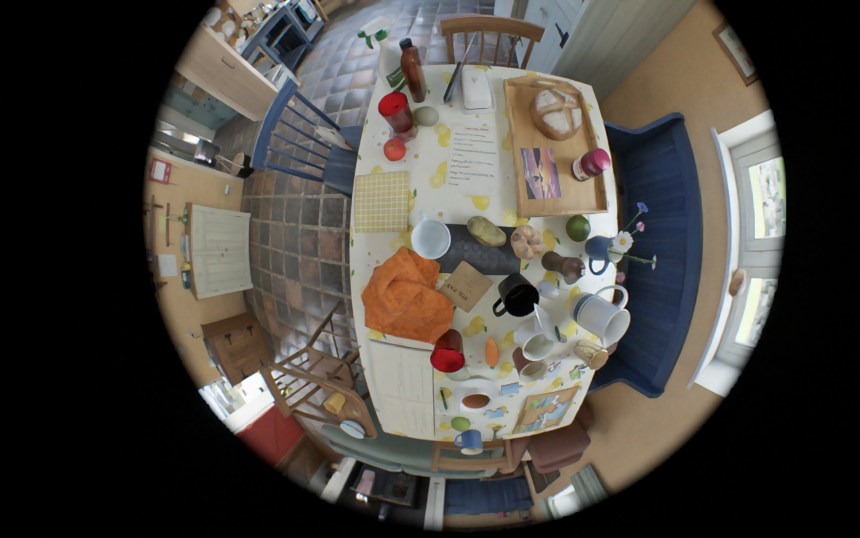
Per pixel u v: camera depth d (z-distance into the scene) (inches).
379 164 19.89
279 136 20.11
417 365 16.80
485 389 16.45
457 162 19.95
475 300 18.11
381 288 15.52
